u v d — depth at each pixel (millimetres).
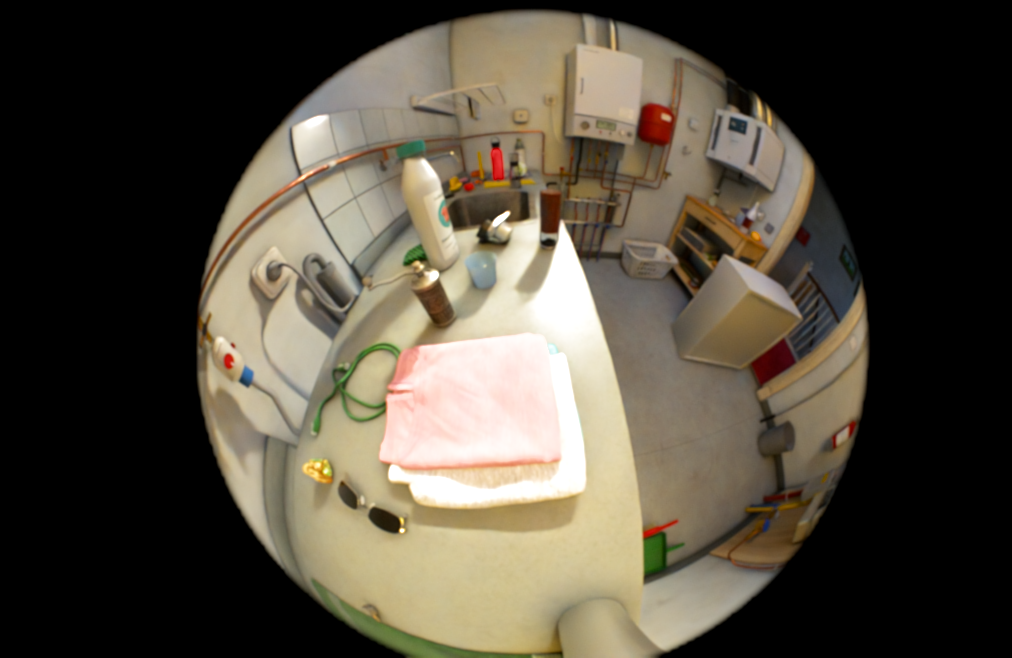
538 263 406
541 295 347
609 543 141
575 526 156
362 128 228
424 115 482
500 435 182
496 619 82
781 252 687
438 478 166
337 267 340
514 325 308
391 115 302
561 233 495
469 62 400
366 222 407
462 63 396
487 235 444
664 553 563
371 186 380
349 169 270
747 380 1124
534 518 163
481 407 201
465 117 821
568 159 1167
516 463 172
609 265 1927
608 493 174
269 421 143
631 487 176
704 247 1308
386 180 438
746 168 539
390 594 78
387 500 161
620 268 1902
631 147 1015
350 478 167
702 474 806
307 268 229
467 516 162
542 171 1231
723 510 632
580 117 711
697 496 736
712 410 1029
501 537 150
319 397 228
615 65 328
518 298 343
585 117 707
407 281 390
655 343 1356
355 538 118
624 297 1640
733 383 1124
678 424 1007
